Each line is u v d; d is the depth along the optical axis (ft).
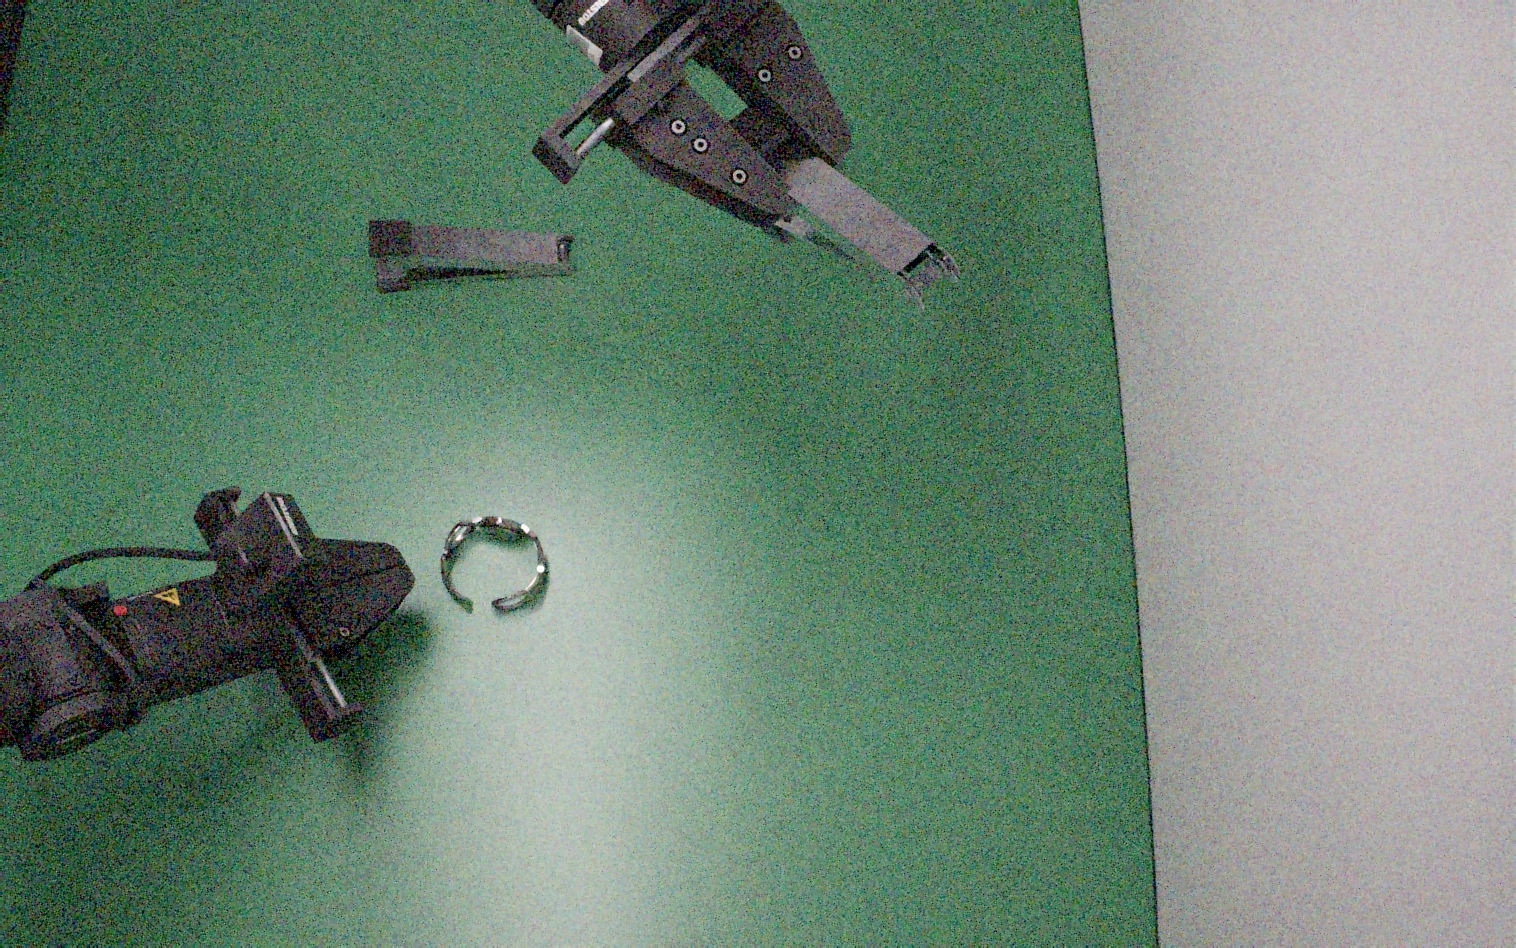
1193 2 2.841
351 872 3.233
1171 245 3.071
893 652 3.366
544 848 3.249
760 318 3.587
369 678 3.352
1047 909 3.207
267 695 3.341
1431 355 1.871
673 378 3.546
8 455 3.501
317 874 3.231
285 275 3.625
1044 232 3.649
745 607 3.395
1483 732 1.730
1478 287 1.733
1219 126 2.722
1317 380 2.279
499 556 3.429
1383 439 2.032
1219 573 2.792
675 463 3.488
